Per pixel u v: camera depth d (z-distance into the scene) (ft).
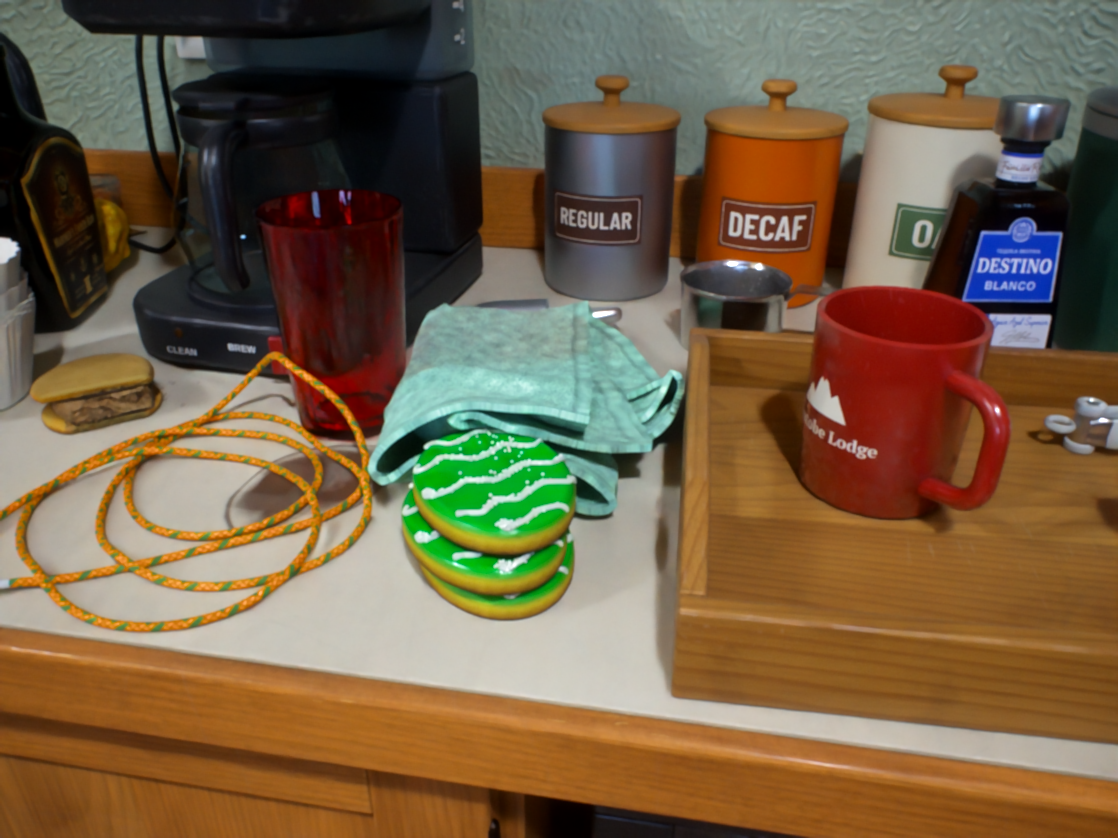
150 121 2.525
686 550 1.160
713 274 2.205
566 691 1.164
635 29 2.534
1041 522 1.458
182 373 2.011
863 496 1.445
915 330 1.539
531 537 1.235
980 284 1.900
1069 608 1.269
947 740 1.095
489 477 1.334
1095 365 1.764
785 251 2.286
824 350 1.412
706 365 1.578
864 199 2.262
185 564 1.397
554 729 1.115
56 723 1.420
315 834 1.484
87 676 1.224
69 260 2.179
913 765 1.062
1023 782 1.041
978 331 1.419
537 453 1.420
